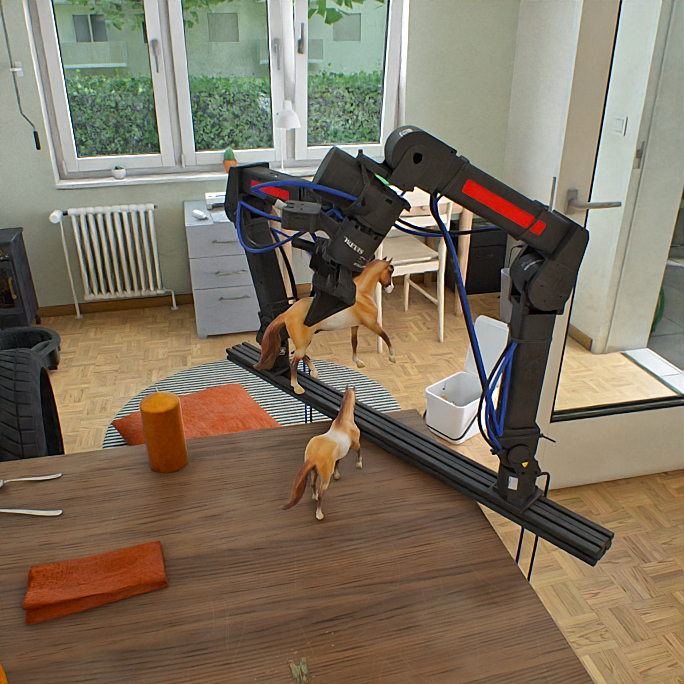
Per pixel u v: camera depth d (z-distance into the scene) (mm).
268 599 851
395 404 2717
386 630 804
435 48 3472
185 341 3310
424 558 919
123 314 3644
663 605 1732
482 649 777
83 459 1139
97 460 1137
